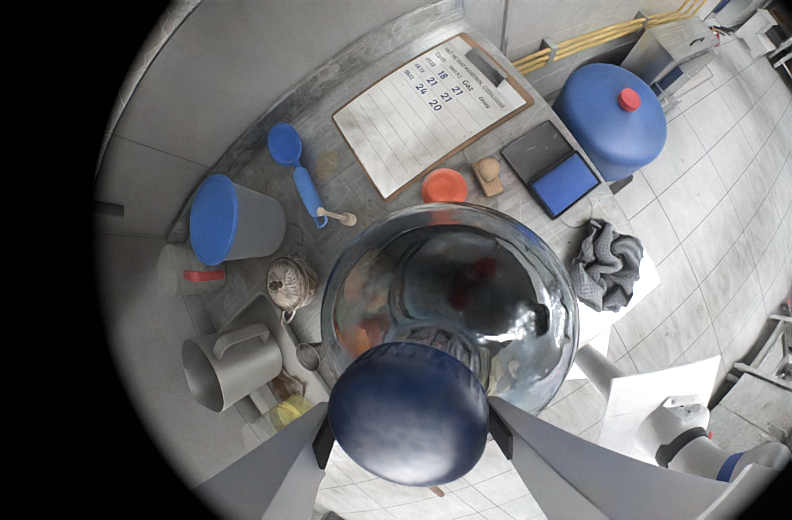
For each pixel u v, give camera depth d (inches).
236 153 16.12
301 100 17.03
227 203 11.84
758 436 23.94
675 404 17.66
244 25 8.59
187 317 14.98
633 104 26.21
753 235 50.38
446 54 18.16
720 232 50.58
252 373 13.07
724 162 51.57
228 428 12.46
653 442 15.48
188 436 8.07
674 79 33.32
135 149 7.33
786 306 45.89
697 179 51.36
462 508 47.13
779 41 42.46
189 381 9.90
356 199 17.80
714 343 48.98
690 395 17.90
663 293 50.02
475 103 17.87
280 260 14.76
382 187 17.60
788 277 49.32
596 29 31.83
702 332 49.26
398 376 2.80
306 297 15.13
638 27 32.25
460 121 17.80
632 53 35.28
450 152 17.78
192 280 12.38
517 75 18.22
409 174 17.62
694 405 16.17
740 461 6.96
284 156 17.45
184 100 9.01
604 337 49.23
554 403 49.00
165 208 13.48
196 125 11.39
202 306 17.57
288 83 15.44
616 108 27.77
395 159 17.70
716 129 52.12
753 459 5.97
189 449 7.30
